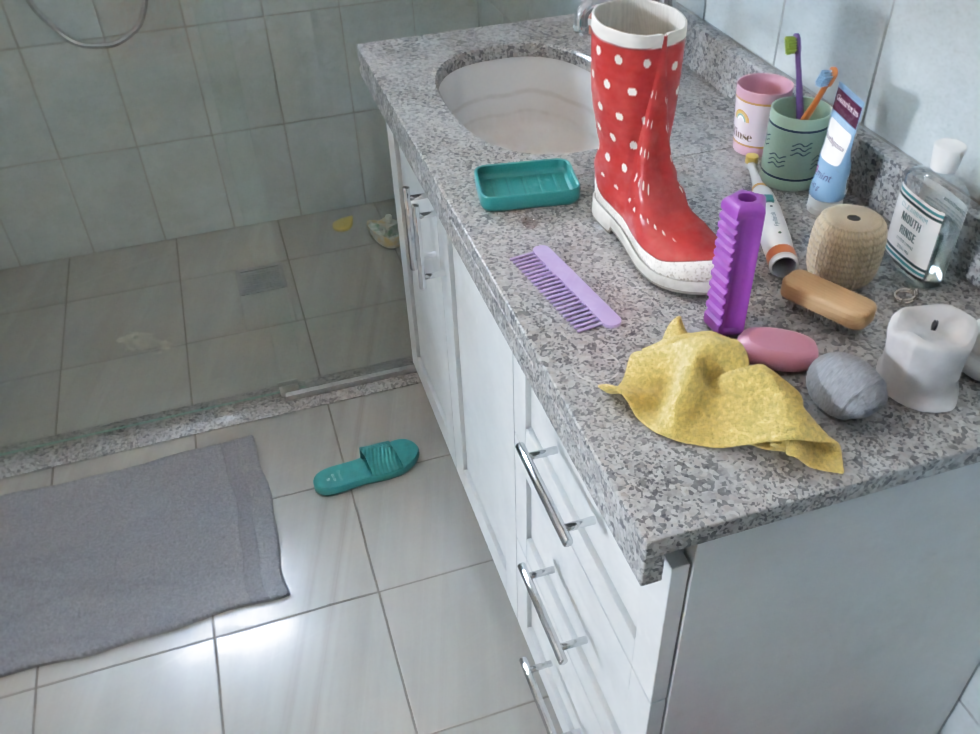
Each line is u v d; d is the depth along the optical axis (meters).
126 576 1.715
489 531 1.561
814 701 1.018
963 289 0.950
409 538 1.779
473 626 1.619
